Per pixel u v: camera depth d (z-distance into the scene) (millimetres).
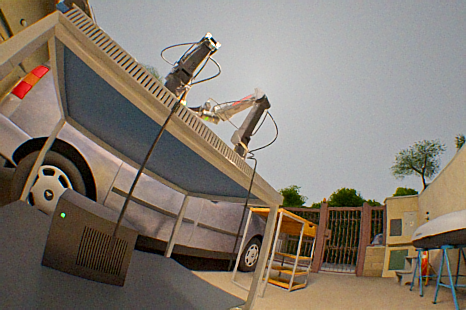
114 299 298
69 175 768
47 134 615
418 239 1105
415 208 2278
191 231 1561
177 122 406
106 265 382
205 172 792
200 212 1677
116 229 222
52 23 131
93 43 204
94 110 524
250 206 2440
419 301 561
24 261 150
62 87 381
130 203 1112
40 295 116
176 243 1418
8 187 548
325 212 3840
